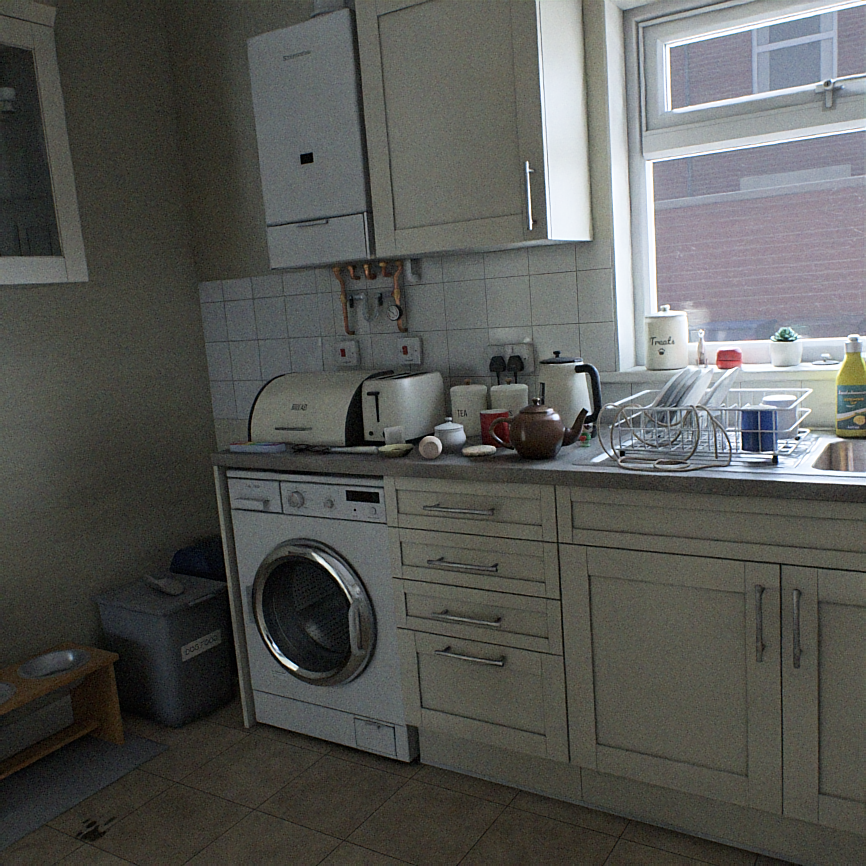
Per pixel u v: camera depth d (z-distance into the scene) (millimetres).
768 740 1858
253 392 3279
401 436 2425
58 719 2846
